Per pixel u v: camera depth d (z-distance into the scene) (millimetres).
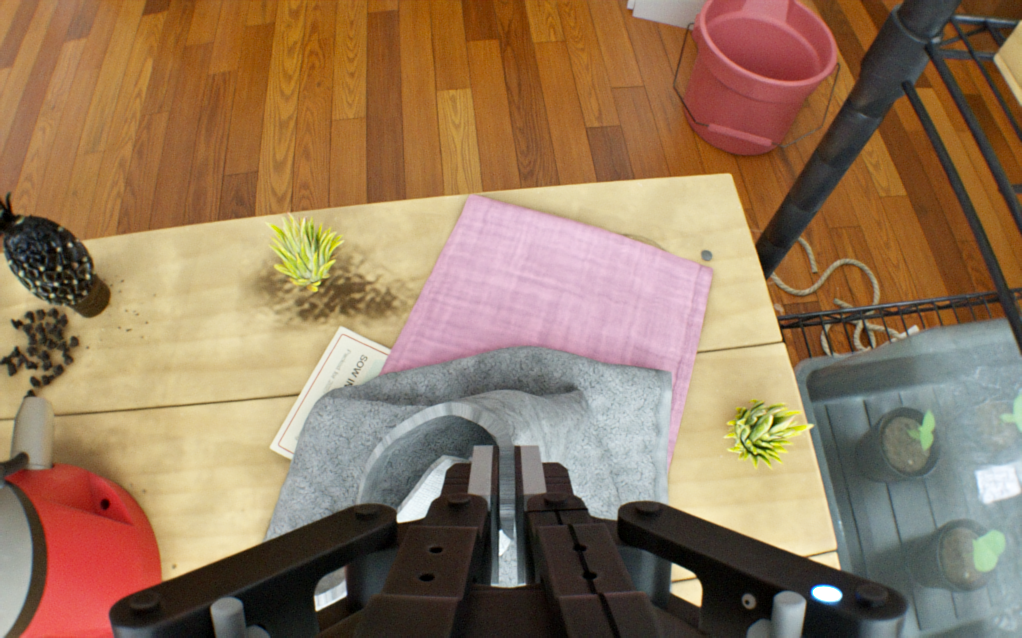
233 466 360
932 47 286
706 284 410
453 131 1466
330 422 343
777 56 1442
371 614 81
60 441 361
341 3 1647
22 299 401
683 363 388
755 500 358
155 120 1480
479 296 402
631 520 126
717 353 394
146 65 1560
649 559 124
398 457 288
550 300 401
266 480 357
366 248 420
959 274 1342
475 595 101
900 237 1378
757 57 1480
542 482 149
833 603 92
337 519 126
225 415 372
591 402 361
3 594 225
